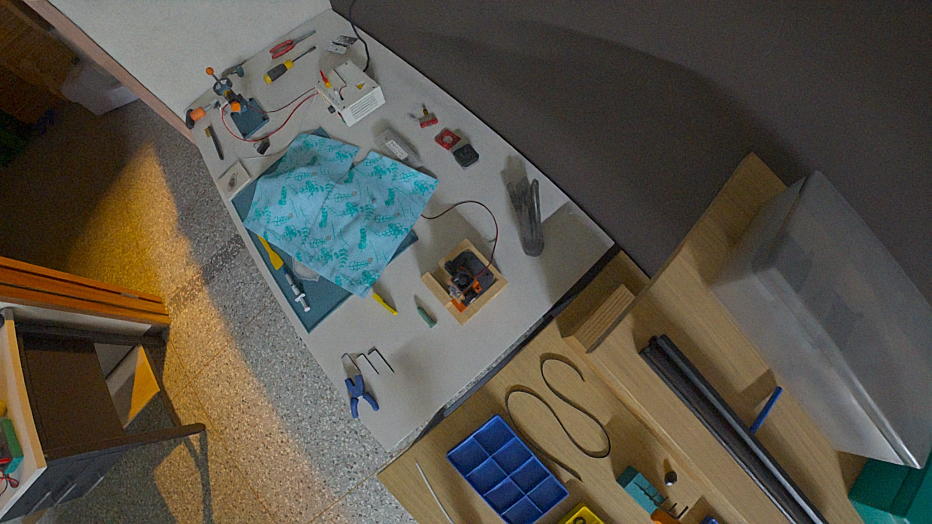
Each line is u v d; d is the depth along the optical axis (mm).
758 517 187
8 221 1556
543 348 580
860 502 171
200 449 1172
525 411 550
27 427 521
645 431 533
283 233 638
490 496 504
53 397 669
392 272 621
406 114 726
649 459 518
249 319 1350
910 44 122
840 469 192
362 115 713
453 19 523
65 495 613
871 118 168
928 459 148
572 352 578
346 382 549
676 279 245
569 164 596
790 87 210
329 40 821
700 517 479
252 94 770
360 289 605
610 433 535
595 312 522
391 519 1120
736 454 200
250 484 1140
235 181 679
